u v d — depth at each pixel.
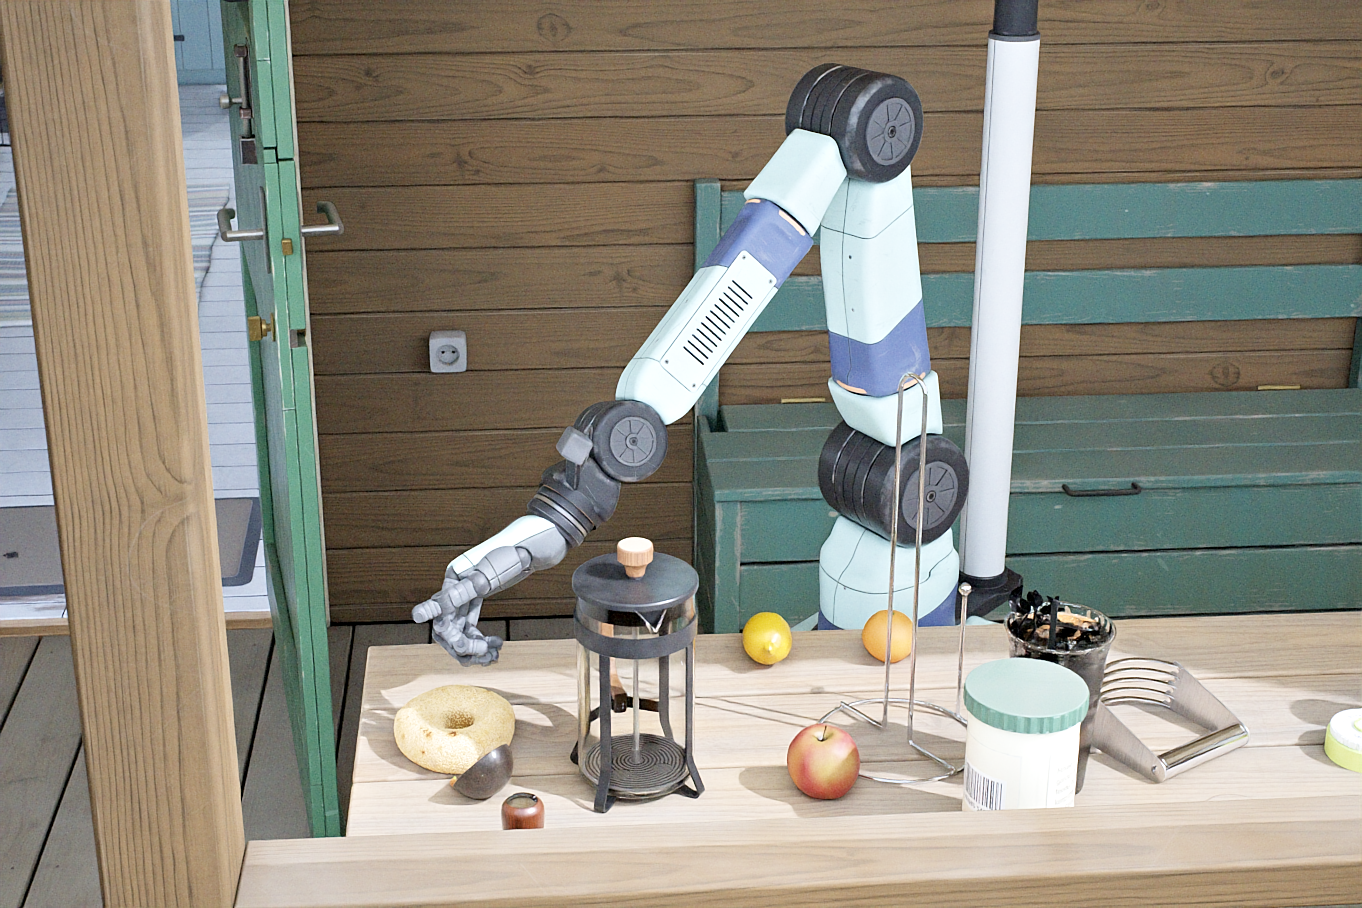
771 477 3.532
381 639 3.976
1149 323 3.930
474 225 3.758
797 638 2.091
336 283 3.778
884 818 1.577
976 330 2.243
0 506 4.555
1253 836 1.554
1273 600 3.662
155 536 1.357
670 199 3.768
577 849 1.537
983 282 2.217
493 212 3.751
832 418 3.786
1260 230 3.832
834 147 1.933
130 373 1.314
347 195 3.719
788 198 1.919
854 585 2.149
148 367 1.314
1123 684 2.004
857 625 2.158
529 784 1.833
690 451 3.956
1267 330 3.954
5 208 6.724
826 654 2.059
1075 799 1.812
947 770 1.856
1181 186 3.789
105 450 1.332
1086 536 3.587
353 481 3.926
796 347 3.893
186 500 1.350
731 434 3.713
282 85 2.679
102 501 1.345
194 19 8.336
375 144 3.688
